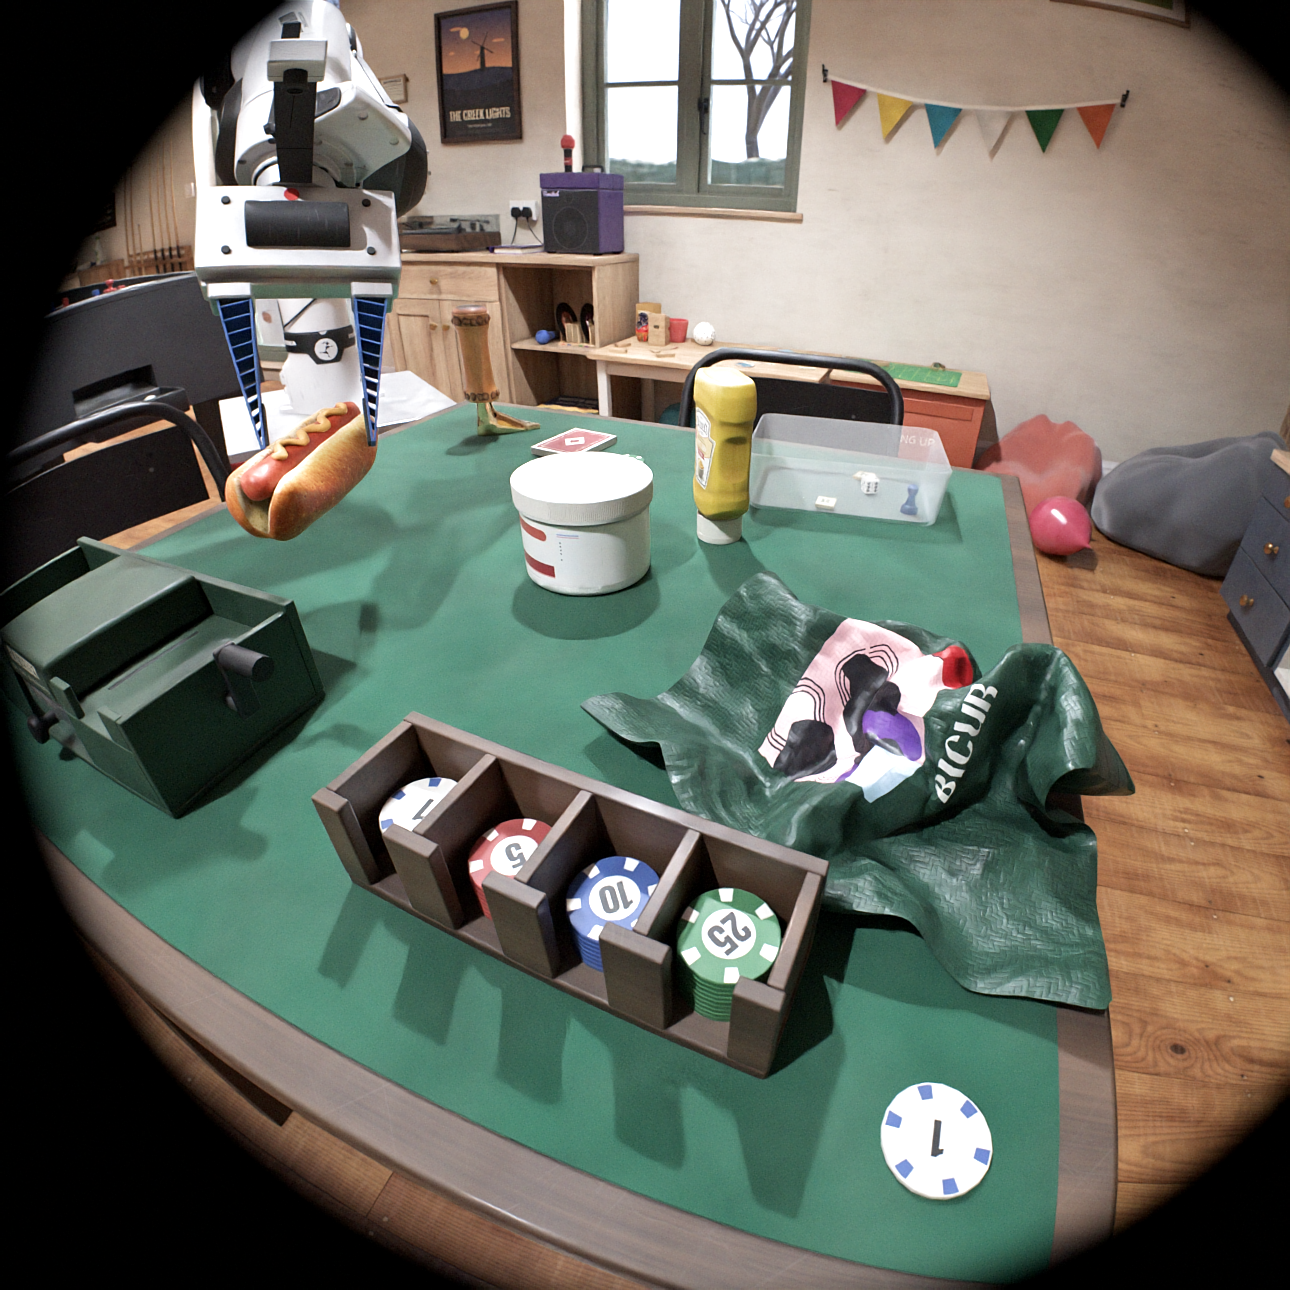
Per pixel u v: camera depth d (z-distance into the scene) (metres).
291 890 0.268
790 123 2.643
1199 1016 0.899
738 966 0.220
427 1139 0.194
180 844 0.280
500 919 0.229
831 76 2.349
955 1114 0.206
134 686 0.307
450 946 0.255
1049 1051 0.228
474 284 2.767
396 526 0.582
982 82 2.234
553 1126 0.201
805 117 2.476
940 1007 0.244
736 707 0.372
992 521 0.657
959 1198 0.185
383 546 0.548
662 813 0.252
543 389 3.224
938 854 0.302
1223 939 1.015
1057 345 2.620
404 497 0.638
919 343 2.786
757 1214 0.182
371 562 0.523
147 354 1.208
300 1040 0.215
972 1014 0.242
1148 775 1.360
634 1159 0.194
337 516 0.595
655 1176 0.190
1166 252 2.324
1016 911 0.280
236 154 0.387
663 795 0.332
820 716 0.345
